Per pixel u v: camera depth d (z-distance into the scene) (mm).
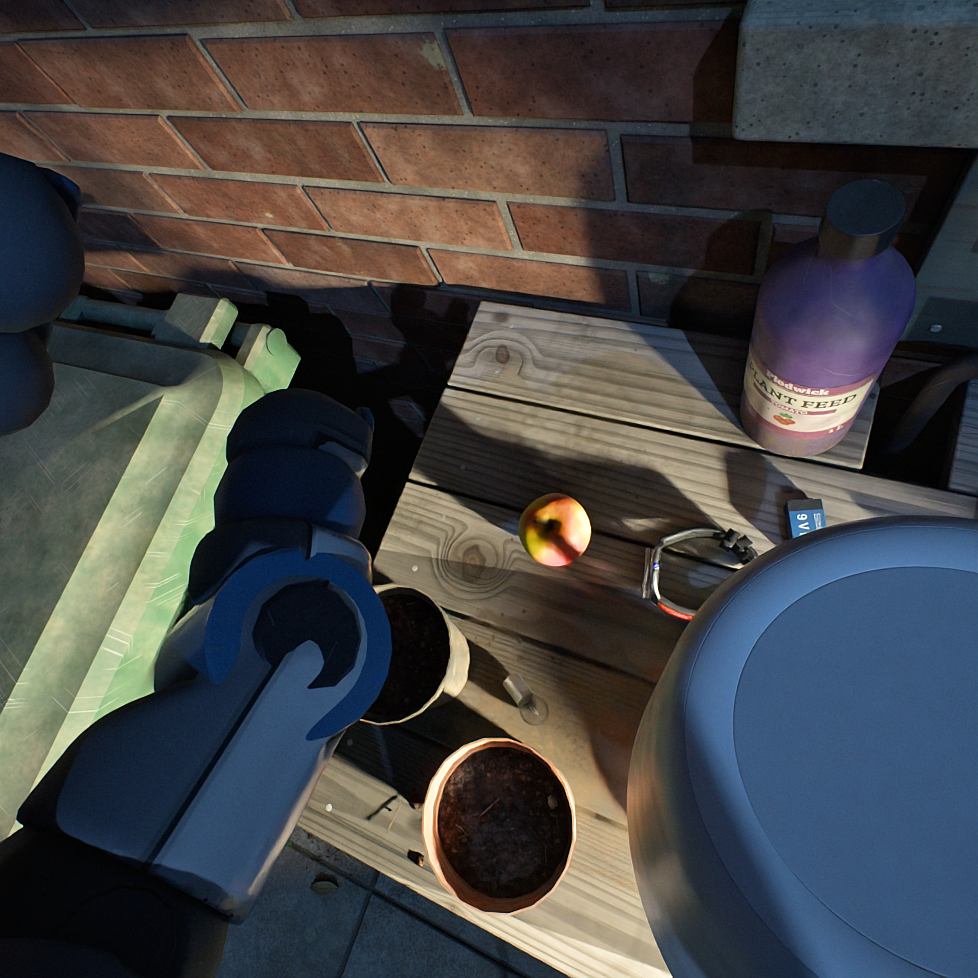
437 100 469
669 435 562
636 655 507
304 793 80
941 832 134
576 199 519
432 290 735
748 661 169
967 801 135
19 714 499
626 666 506
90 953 56
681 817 158
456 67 440
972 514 475
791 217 460
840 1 294
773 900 138
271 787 75
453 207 577
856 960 127
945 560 163
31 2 521
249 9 451
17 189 71
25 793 480
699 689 169
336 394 1237
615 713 496
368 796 527
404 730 546
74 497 548
